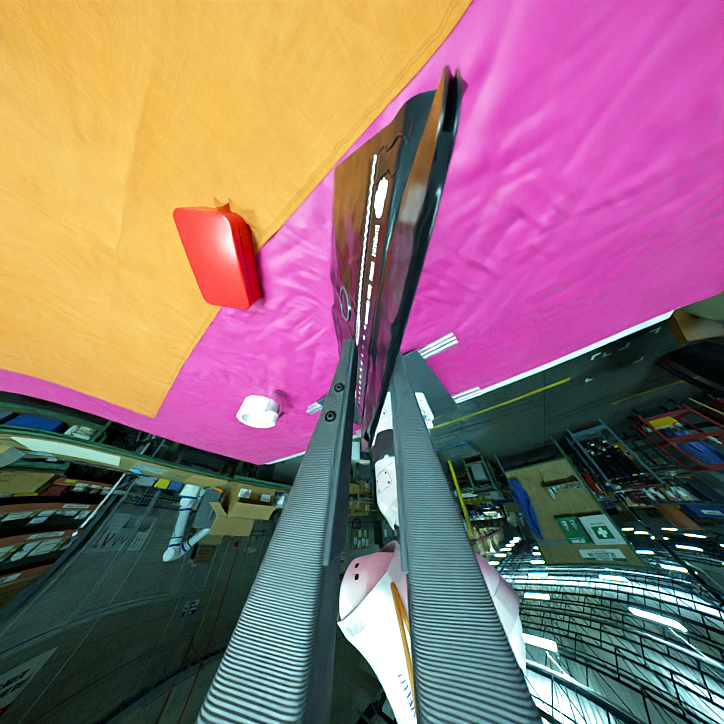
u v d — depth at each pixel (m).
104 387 0.438
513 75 0.125
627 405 2.515
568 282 0.257
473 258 0.237
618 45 0.118
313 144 0.158
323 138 0.155
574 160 0.160
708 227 0.199
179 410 0.526
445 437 3.034
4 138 0.144
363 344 0.079
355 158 0.057
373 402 0.067
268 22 0.109
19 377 0.405
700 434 2.103
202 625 3.212
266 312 0.291
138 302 0.267
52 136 0.142
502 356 0.375
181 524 2.116
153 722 2.574
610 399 2.335
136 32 0.111
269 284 0.258
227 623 3.466
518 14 0.109
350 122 0.148
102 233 0.194
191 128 0.143
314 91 0.133
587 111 0.137
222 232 0.177
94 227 0.189
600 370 1.828
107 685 2.455
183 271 0.233
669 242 0.210
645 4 0.111
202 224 0.170
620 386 2.091
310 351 0.355
